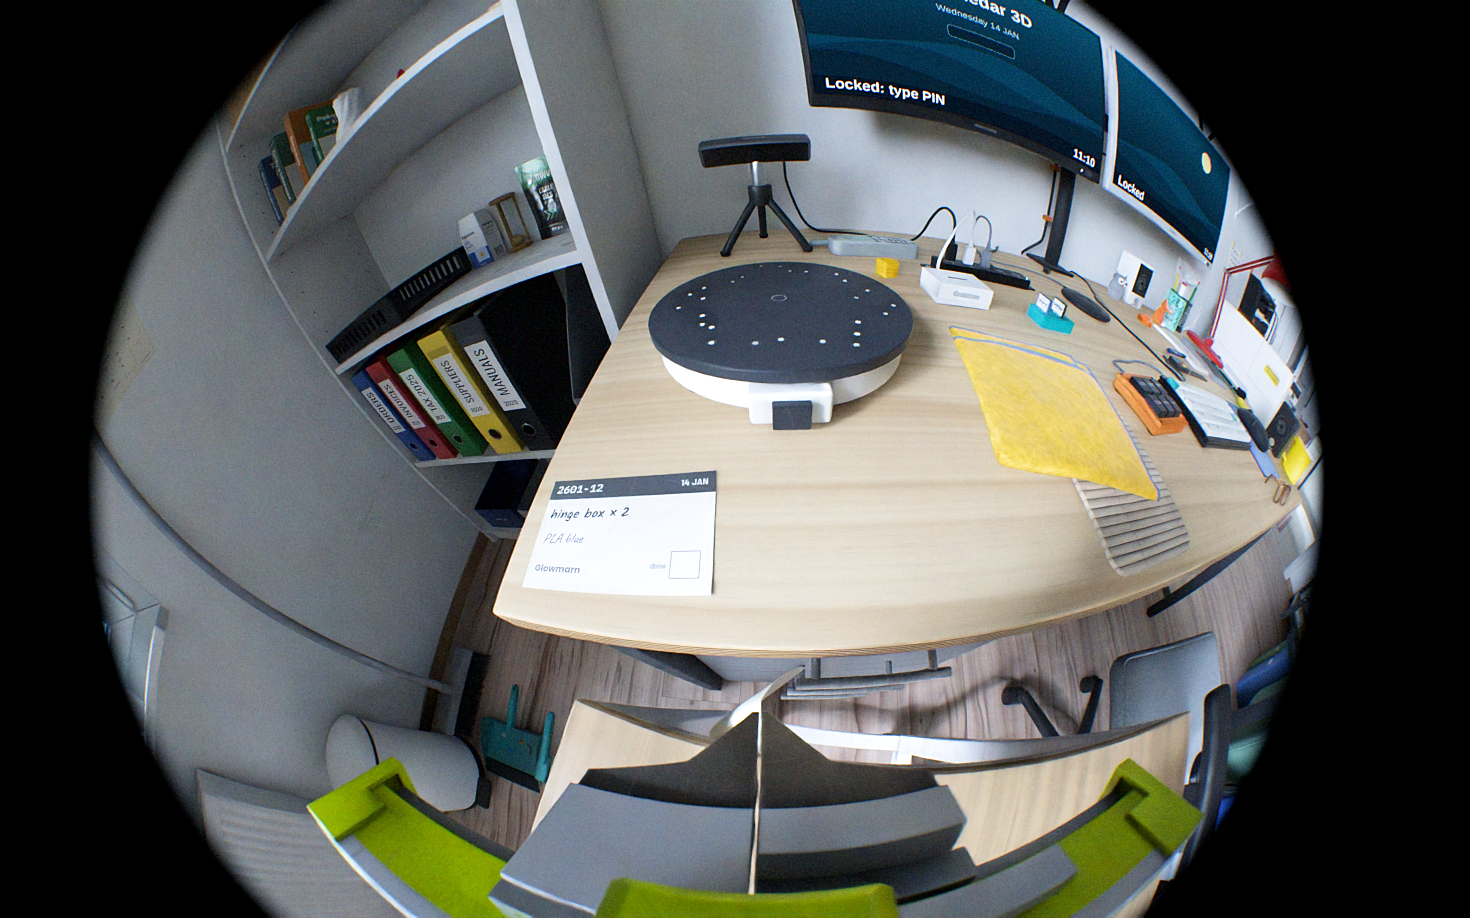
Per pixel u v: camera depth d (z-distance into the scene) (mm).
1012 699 511
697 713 314
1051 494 137
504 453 697
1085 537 116
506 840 491
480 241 488
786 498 170
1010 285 311
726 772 61
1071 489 135
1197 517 79
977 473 157
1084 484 130
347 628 526
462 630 912
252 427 296
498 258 542
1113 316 262
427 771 451
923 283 296
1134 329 240
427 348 465
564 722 720
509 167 413
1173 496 99
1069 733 407
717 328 214
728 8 180
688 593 147
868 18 118
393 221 446
